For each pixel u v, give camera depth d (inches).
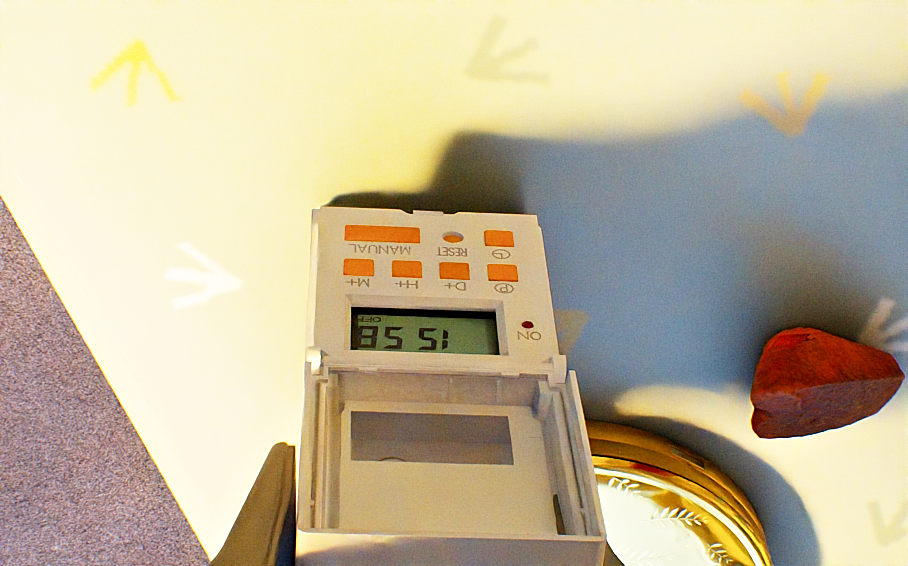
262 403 13.06
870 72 11.68
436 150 11.90
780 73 11.66
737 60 11.59
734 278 12.58
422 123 11.78
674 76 11.64
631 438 13.16
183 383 12.93
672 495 13.05
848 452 13.54
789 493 13.75
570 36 11.45
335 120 11.74
